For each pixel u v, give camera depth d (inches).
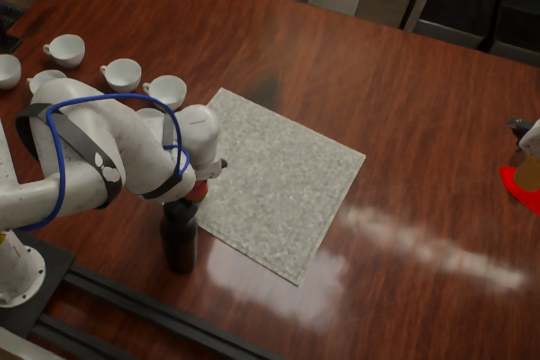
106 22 56.21
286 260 39.67
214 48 53.80
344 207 42.61
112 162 19.43
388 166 45.02
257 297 38.12
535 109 48.87
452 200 43.00
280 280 38.90
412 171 44.72
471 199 43.06
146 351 35.86
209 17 56.70
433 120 48.08
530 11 93.22
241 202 42.70
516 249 40.39
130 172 25.40
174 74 51.58
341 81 51.02
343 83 50.86
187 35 54.97
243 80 51.10
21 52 53.44
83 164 18.79
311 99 49.62
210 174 37.35
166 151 29.13
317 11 57.29
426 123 47.87
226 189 43.45
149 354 35.74
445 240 40.85
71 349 34.42
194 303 37.86
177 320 35.83
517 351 35.86
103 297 36.52
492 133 47.17
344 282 38.81
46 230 41.37
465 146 46.30
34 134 19.87
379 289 38.48
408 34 55.07
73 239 40.90
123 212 42.33
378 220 41.90
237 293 38.30
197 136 29.55
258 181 43.92
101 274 39.18
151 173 25.67
